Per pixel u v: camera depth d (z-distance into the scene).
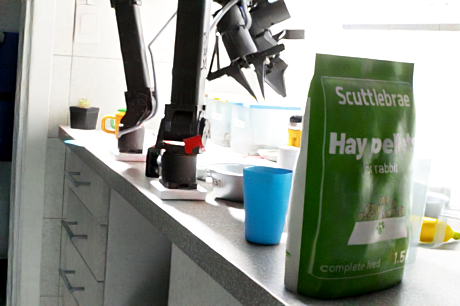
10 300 2.462
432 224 1.149
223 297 1.106
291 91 2.322
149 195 1.364
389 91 0.894
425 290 0.907
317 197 0.830
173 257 1.340
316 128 0.825
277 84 1.747
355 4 1.949
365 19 1.901
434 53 1.652
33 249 2.401
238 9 1.595
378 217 0.862
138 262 1.976
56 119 2.386
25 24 2.318
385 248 0.877
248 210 1.068
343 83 0.845
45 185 2.402
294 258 0.857
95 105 2.421
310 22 2.218
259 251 1.035
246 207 1.070
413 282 0.939
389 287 0.904
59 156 2.405
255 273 0.927
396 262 0.899
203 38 1.347
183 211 1.253
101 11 2.387
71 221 2.339
